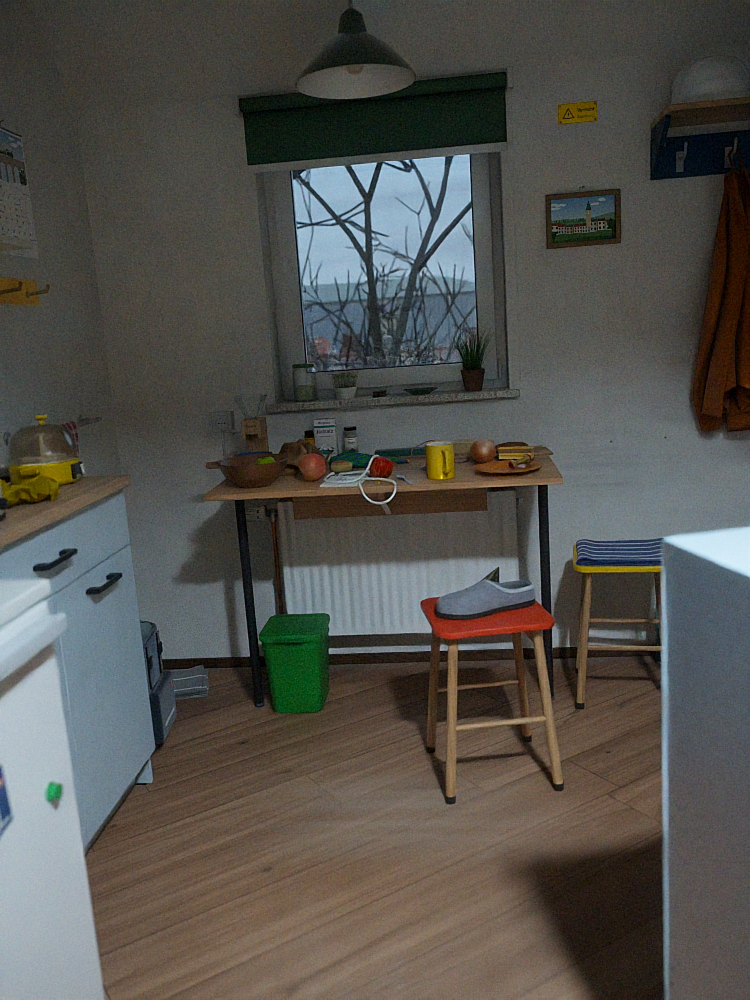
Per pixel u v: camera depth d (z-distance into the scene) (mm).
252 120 2861
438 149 2816
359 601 3052
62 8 2651
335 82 2451
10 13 2523
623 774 2313
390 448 3048
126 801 2352
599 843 2019
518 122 2802
